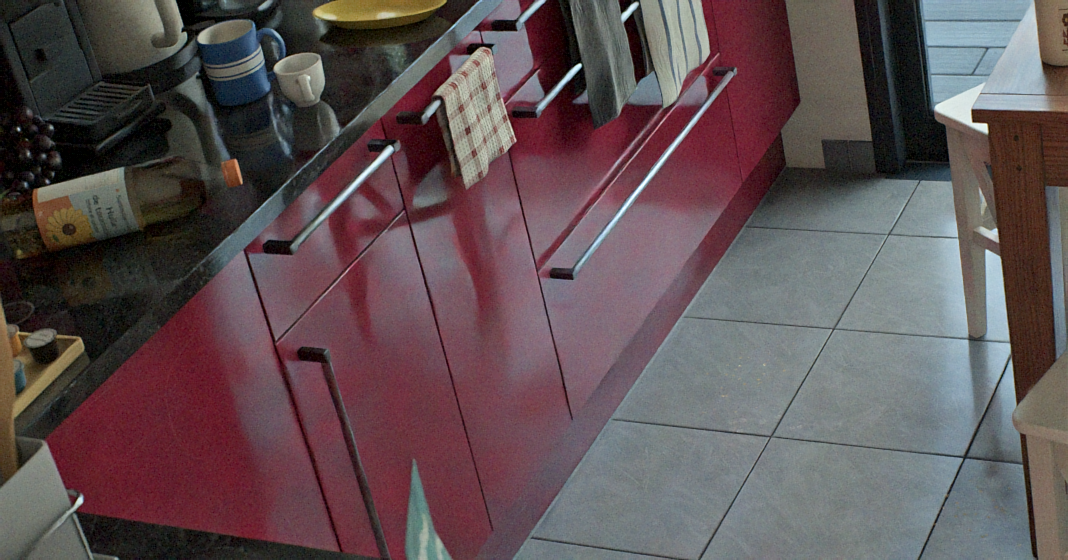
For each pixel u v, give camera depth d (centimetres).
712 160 363.6
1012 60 263.5
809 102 402.1
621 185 330.1
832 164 406.9
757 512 315.0
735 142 373.2
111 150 261.2
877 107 394.4
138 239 236.5
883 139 397.8
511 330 299.4
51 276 232.6
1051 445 248.7
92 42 278.2
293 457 250.4
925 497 309.7
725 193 370.1
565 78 301.2
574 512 324.8
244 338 239.6
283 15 291.5
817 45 394.1
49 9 262.2
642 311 340.7
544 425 311.0
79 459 214.4
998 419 323.3
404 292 271.4
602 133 322.5
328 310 255.3
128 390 221.0
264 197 239.4
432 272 277.7
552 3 304.3
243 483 241.3
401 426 273.0
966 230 333.2
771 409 338.7
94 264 233.1
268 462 245.6
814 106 402.1
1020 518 300.7
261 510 245.0
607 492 327.7
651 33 325.5
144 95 264.1
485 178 289.3
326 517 257.9
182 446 230.2
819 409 335.9
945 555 296.9
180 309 225.4
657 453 334.4
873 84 392.0
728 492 321.1
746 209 394.4
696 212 358.6
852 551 302.0
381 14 282.2
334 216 255.1
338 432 259.1
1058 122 249.5
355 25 279.3
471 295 287.9
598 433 341.0
